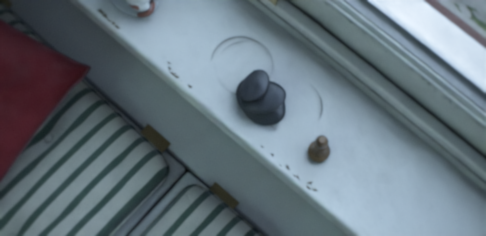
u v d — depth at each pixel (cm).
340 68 114.4
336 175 110.7
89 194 126.2
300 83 115.0
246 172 132.8
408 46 105.6
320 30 113.6
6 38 124.6
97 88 137.5
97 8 118.5
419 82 106.3
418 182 110.5
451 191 110.2
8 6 141.9
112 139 129.4
